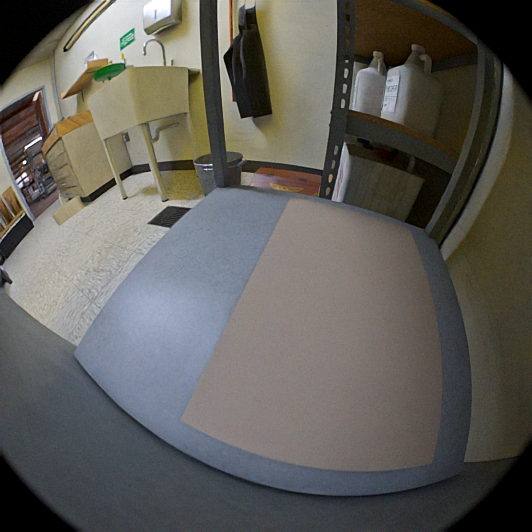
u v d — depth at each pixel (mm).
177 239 322
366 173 409
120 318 214
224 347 194
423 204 523
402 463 86
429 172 466
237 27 446
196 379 171
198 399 154
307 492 88
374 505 51
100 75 482
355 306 224
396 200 423
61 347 153
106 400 131
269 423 140
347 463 104
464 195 265
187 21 379
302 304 229
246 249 300
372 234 325
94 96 460
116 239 813
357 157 388
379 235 324
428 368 155
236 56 576
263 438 130
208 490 69
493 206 176
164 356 186
